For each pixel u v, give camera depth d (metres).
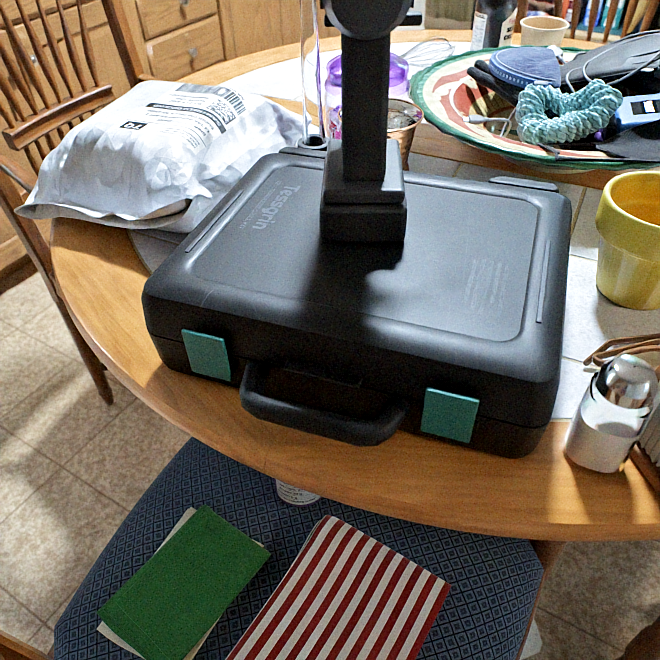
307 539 0.635
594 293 0.538
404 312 0.397
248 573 0.609
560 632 1.020
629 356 0.355
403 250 0.451
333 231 0.449
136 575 0.612
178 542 0.639
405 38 1.122
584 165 0.578
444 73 0.790
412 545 0.639
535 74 0.715
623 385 0.343
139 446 1.342
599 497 0.383
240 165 0.658
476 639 0.569
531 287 0.410
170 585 0.604
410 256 0.445
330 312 0.395
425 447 0.416
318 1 2.601
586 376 0.462
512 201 0.501
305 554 0.606
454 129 0.649
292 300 0.405
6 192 1.003
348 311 0.395
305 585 0.586
